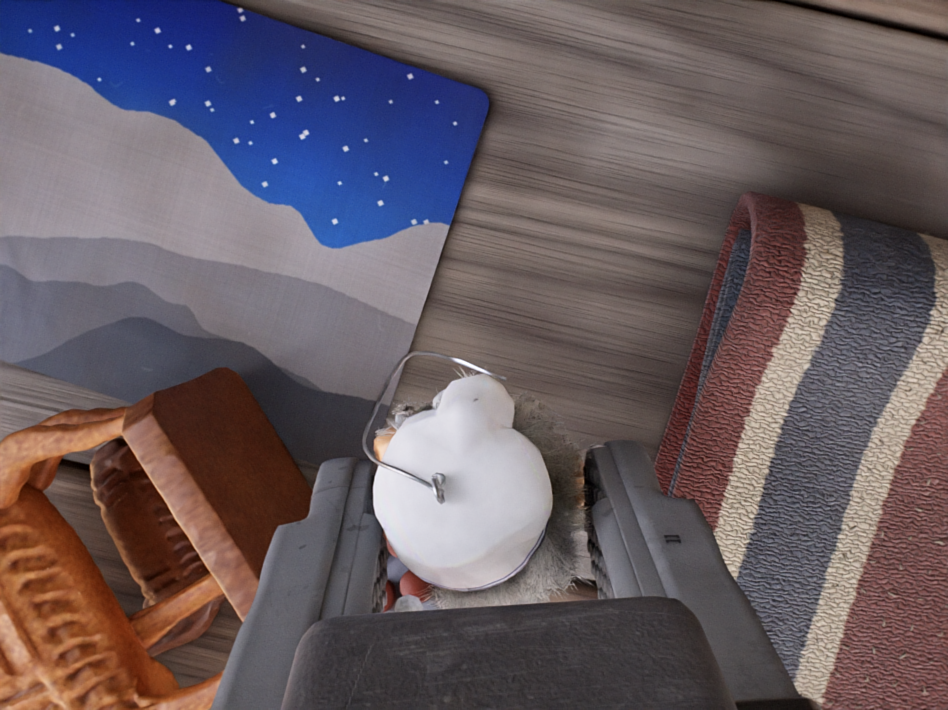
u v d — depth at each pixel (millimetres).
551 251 283
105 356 284
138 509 273
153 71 278
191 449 224
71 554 244
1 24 277
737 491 265
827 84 278
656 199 282
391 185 279
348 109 278
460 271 284
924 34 284
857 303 243
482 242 283
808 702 88
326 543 124
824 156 280
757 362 254
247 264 282
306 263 281
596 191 282
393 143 278
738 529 266
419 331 286
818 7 282
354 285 282
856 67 278
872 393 256
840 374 253
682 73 279
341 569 119
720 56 278
